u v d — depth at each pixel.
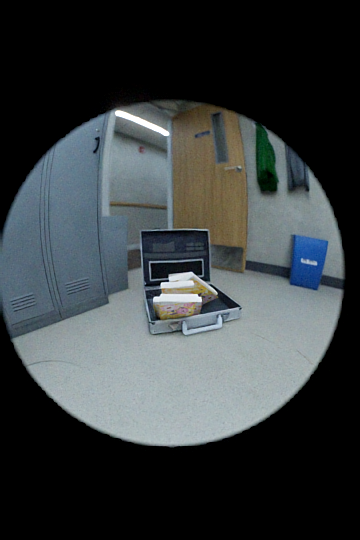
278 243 1.262
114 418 0.256
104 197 1.124
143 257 0.924
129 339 0.578
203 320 0.645
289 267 1.233
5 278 0.405
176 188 1.688
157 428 0.242
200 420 0.261
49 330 0.563
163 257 0.937
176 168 1.612
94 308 0.803
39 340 0.483
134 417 0.268
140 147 2.543
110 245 0.917
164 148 3.010
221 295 0.867
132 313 0.773
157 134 2.344
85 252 0.707
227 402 0.303
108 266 0.938
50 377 0.329
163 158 3.118
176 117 1.365
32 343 0.452
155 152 2.899
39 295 0.547
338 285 0.887
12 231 0.403
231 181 1.249
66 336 0.548
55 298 0.614
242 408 0.274
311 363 0.341
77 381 0.348
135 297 0.957
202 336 0.595
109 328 0.640
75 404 0.268
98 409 0.273
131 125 1.924
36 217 0.480
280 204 1.151
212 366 0.440
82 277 0.715
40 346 0.451
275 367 0.384
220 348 0.519
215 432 0.221
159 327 0.605
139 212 2.988
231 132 1.054
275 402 0.260
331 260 0.917
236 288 1.068
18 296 0.463
